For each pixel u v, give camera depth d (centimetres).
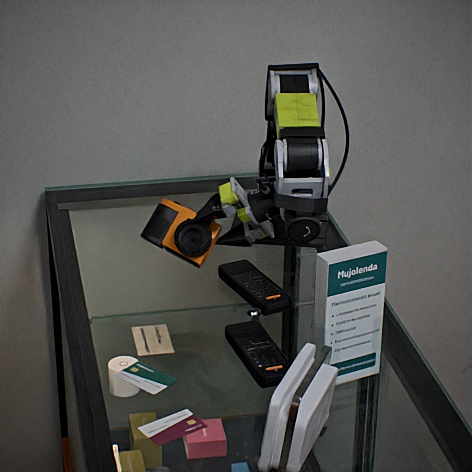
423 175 271.4
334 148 264.4
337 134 263.1
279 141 192.2
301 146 191.2
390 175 269.8
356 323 179.7
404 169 269.9
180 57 248.9
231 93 254.4
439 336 290.6
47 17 240.0
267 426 158.6
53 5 239.3
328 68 256.3
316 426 165.7
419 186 272.4
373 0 251.8
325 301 175.6
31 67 243.7
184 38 247.4
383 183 270.3
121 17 243.0
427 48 258.7
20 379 273.2
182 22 245.9
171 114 253.8
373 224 274.2
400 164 269.1
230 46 250.0
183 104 253.4
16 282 263.0
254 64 252.7
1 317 265.8
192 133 256.5
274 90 200.5
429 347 291.4
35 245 260.2
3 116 246.8
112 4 241.5
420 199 273.8
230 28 248.4
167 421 174.1
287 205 191.4
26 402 276.0
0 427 277.5
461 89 264.3
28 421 278.3
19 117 247.6
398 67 259.3
